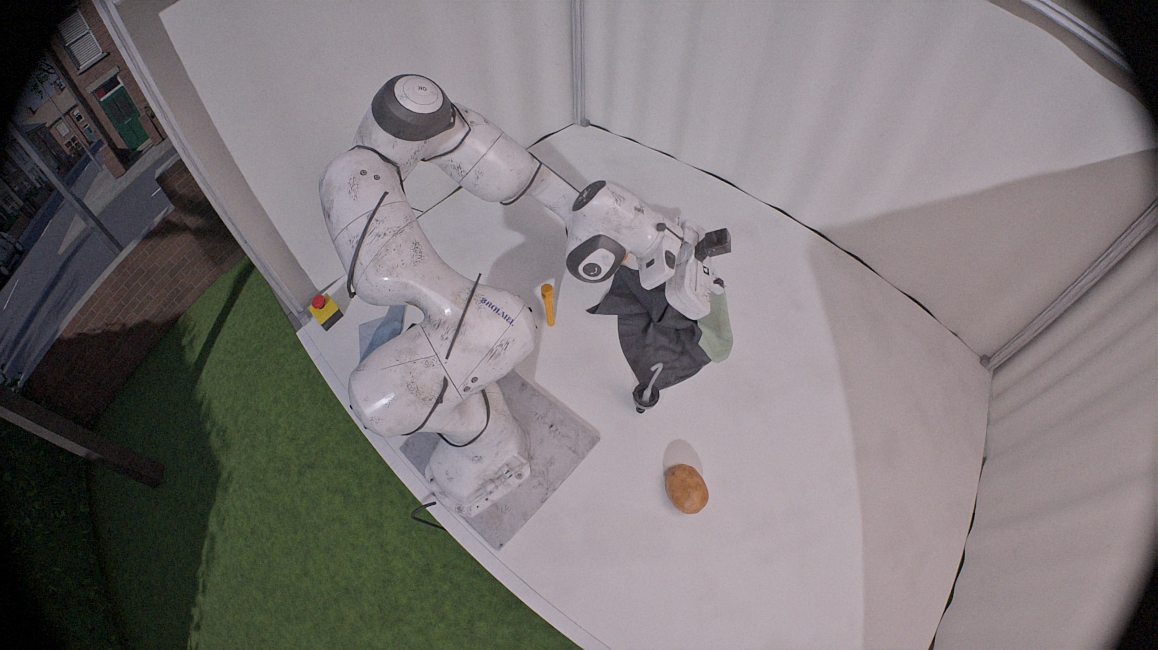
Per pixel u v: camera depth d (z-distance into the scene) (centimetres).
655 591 61.8
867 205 92.0
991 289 72.4
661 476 73.6
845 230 103.2
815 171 97.9
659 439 77.7
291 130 65.8
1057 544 30.9
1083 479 31.2
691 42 93.0
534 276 100.3
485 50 94.3
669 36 95.6
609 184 60.2
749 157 110.9
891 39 54.9
